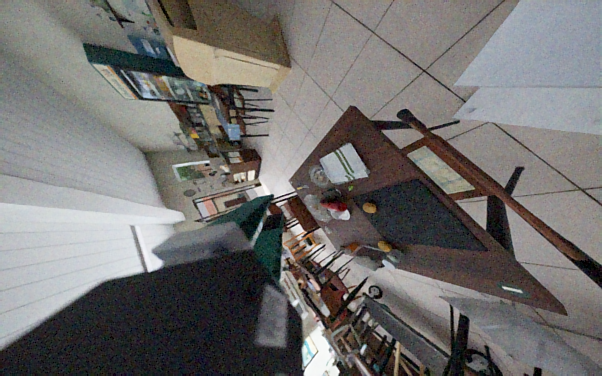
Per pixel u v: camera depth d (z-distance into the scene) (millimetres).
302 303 3872
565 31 171
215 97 1845
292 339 51
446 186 525
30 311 1024
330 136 518
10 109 1545
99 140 2633
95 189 2030
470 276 347
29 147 1532
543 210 622
